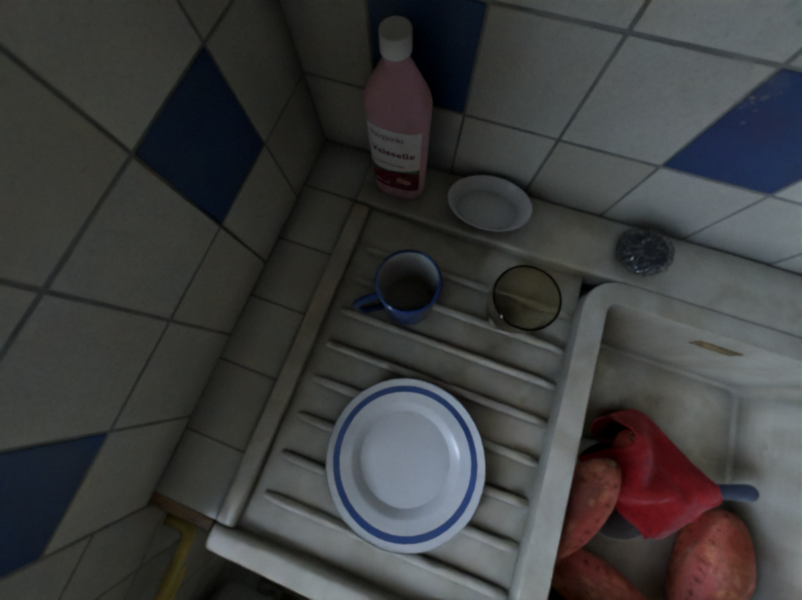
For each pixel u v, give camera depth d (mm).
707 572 448
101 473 310
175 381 368
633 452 442
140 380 319
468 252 475
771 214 363
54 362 236
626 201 421
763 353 416
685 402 571
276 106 378
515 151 408
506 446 406
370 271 468
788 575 430
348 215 489
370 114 342
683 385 579
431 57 330
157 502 396
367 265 470
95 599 362
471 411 421
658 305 425
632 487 459
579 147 368
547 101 330
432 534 363
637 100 299
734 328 414
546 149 388
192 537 436
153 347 321
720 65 253
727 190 354
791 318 415
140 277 281
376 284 359
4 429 219
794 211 349
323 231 483
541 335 445
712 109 284
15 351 211
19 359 214
